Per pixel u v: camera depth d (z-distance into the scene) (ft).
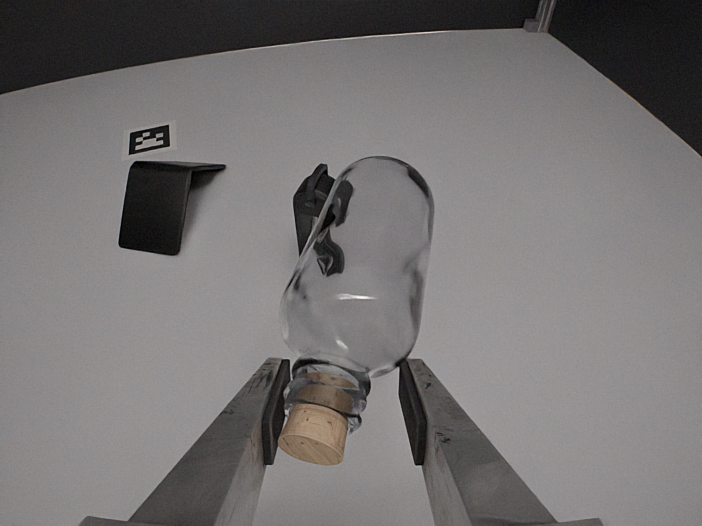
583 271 1.117
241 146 1.433
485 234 1.195
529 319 1.016
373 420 0.851
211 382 0.891
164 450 0.791
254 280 1.070
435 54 1.944
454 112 1.609
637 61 1.699
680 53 1.486
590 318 1.020
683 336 0.986
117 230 1.169
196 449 0.228
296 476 0.774
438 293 1.060
